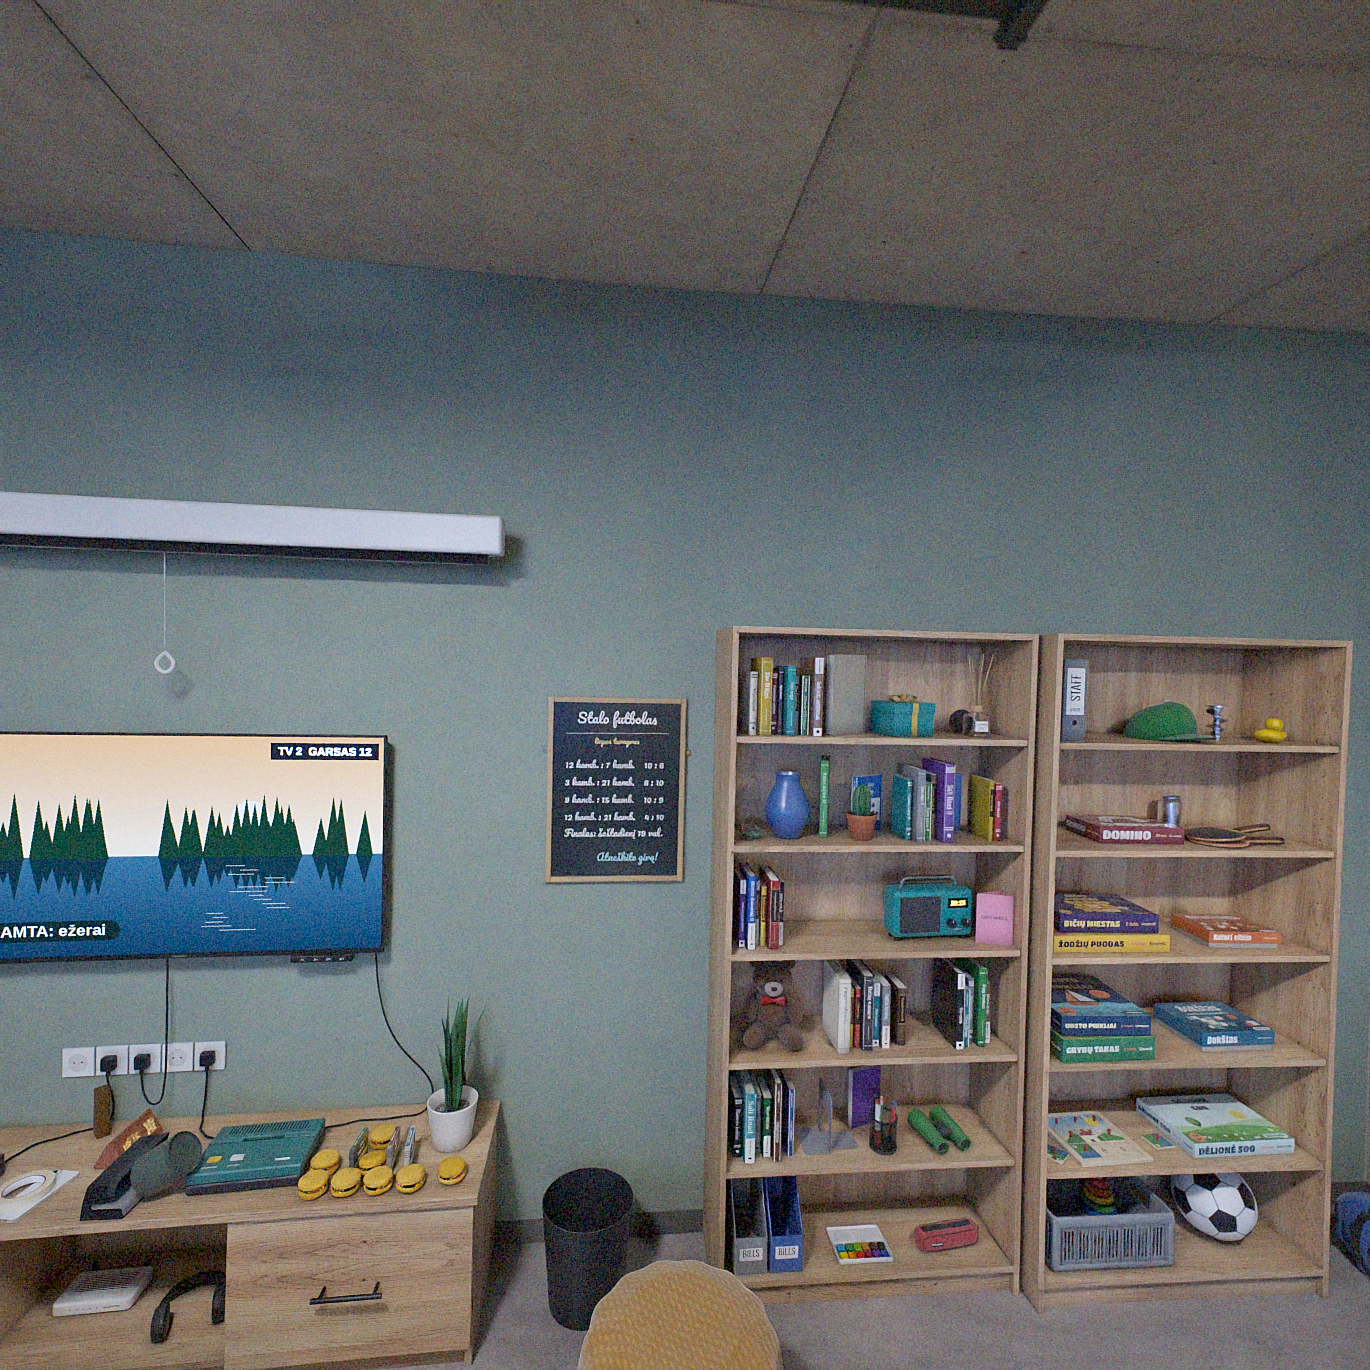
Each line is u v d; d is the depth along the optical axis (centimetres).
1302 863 231.6
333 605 223.2
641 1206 239.9
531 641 229.8
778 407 235.5
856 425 238.4
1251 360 252.0
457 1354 197.0
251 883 216.1
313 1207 187.7
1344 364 255.6
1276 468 254.4
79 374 213.8
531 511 228.4
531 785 231.4
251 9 137.1
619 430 230.4
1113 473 248.3
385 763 219.1
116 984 220.6
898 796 226.7
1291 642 217.3
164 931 214.1
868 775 231.5
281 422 219.9
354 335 221.2
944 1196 248.6
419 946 229.5
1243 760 252.7
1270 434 253.8
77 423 214.2
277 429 219.8
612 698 230.8
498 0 133.2
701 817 237.5
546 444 228.2
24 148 177.2
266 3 135.7
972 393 242.2
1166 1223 222.2
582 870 232.6
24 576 214.1
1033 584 246.8
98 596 216.3
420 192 187.2
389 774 226.7
